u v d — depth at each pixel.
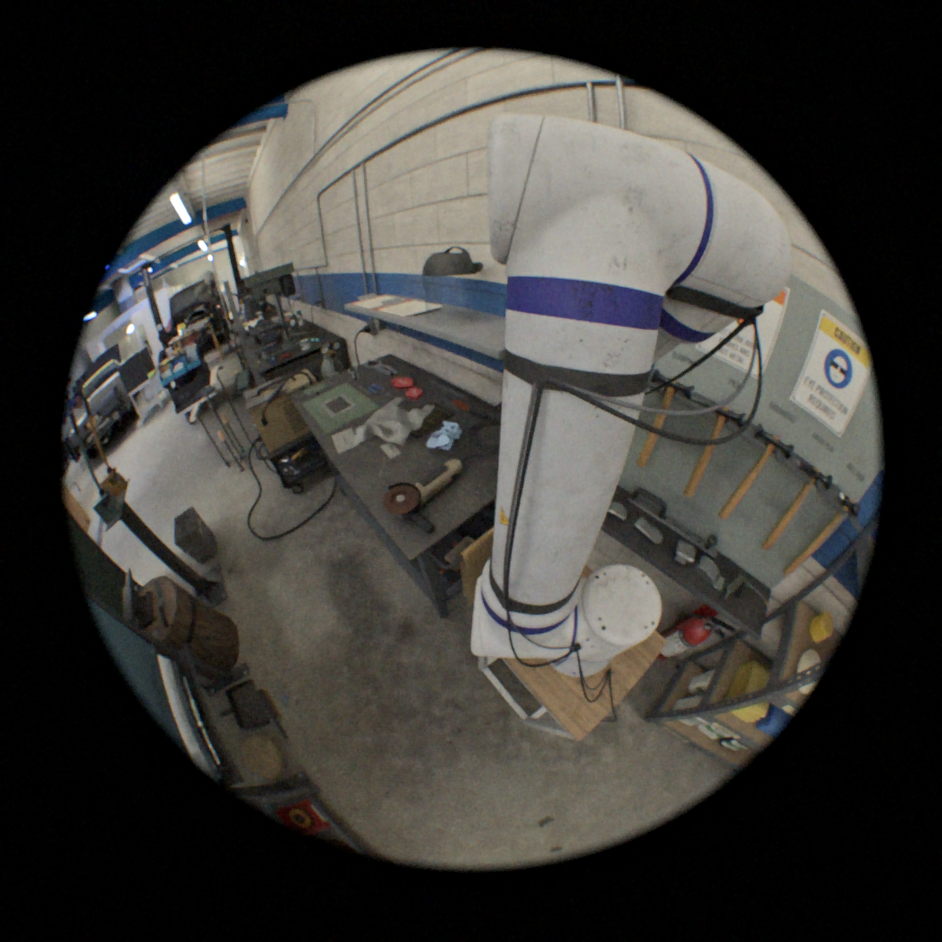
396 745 0.946
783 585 0.593
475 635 0.431
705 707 0.614
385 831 0.543
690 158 0.088
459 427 1.204
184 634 0.825
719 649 0.912
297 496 2.135
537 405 0.204
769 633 0.662
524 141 0.103
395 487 0.910
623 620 0.401
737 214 0.095
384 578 1.653
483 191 0.808
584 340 0.173
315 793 0.647
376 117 0.806
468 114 0.593
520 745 0.953
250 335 3.024
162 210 2.075
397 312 1.196
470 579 1.041
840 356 0.268
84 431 2.001
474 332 0.945
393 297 1.490
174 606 0.840
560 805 0.670
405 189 1.041
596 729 0.968
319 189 1.574
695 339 0.246
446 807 0.698
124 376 2.691
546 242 0.151
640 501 0.966
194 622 0.926
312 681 1.147
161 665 0.895
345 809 0.613
